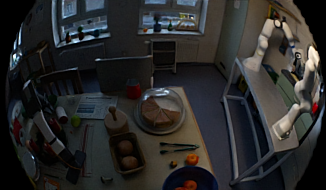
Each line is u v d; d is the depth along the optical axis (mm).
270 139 756
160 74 2478
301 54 836
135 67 1036
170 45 2215
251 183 1147
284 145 688
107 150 680
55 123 601
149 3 2045
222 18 2175
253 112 1951
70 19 1851
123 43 2246
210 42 2489
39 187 354
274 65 1752
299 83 587
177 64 2696
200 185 556
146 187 561
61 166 547
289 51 1343
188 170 571
